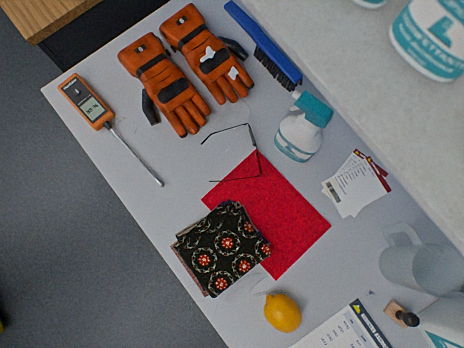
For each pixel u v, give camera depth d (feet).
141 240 5.629
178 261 2.752
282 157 2.896
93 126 2.847
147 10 3.645
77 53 3.501
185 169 2.877
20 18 2.964
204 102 2.869
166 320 5.421
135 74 2.876
